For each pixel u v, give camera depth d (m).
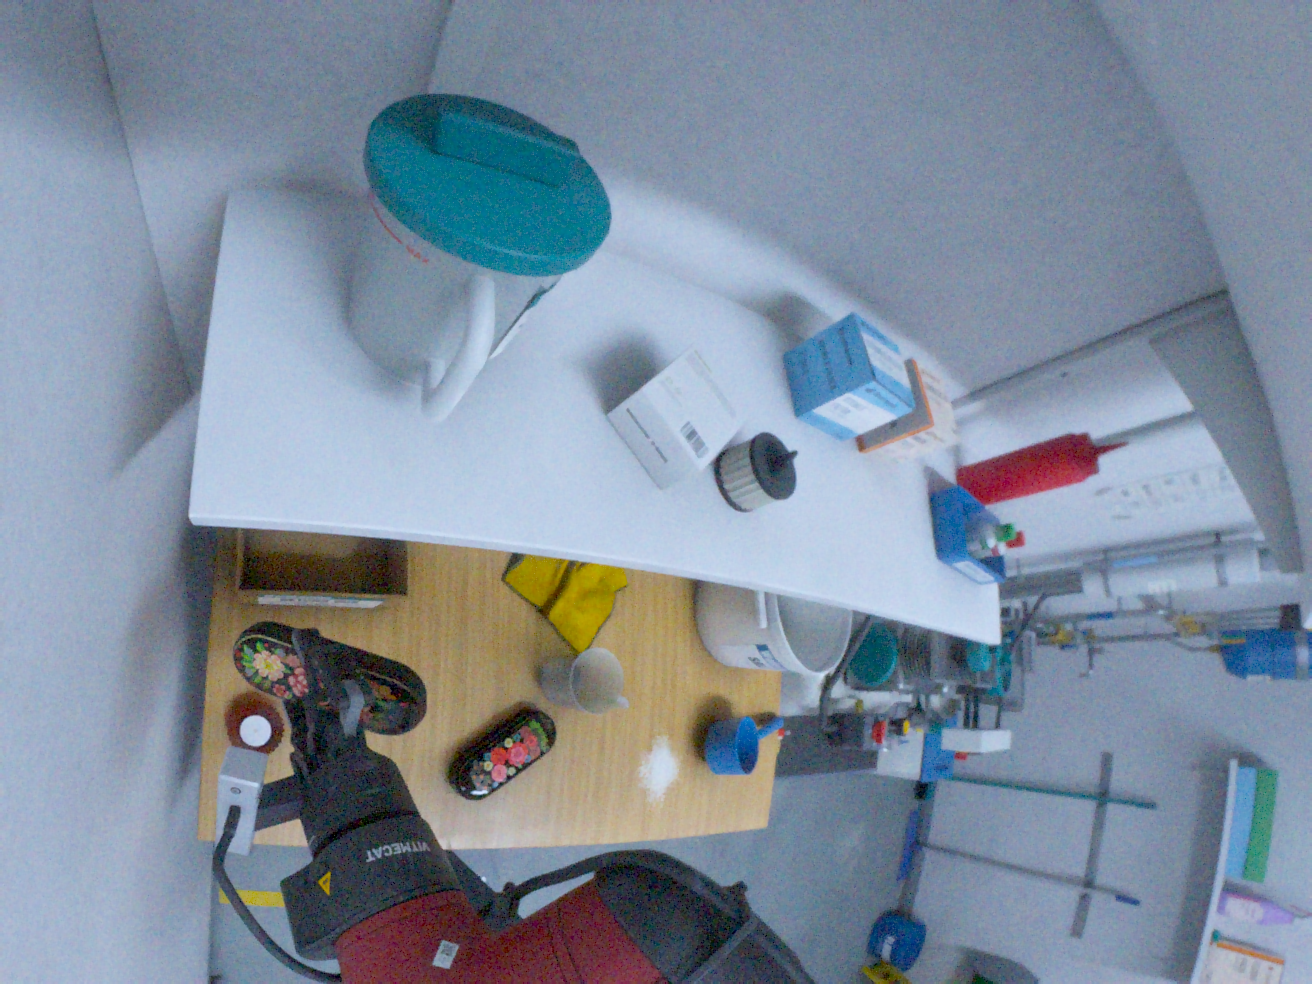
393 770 0.341
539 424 0.290
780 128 0.142
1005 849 1.010
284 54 0.194
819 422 0.284
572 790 0.711
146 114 0.239
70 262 0.234
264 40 0.185
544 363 0.292
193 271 0.407
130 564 0.441
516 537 0.287
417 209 0.162
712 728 0.684
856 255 0.197
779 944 0.152
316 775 0.340
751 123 0.150
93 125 0.212
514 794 0.710
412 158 0.162
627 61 0.149
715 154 0.185
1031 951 0.721
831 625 0.573
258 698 0.712
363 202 0.295
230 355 0.289
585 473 0.289
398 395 0.290
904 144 0.098
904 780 1.620
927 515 0.295
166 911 0.710
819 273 0.235
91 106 0.201
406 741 0.712
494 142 0.148
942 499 0.277
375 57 0.191
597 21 0.131
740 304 0.312
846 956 1.586
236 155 0.277
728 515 0.290
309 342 0.290
